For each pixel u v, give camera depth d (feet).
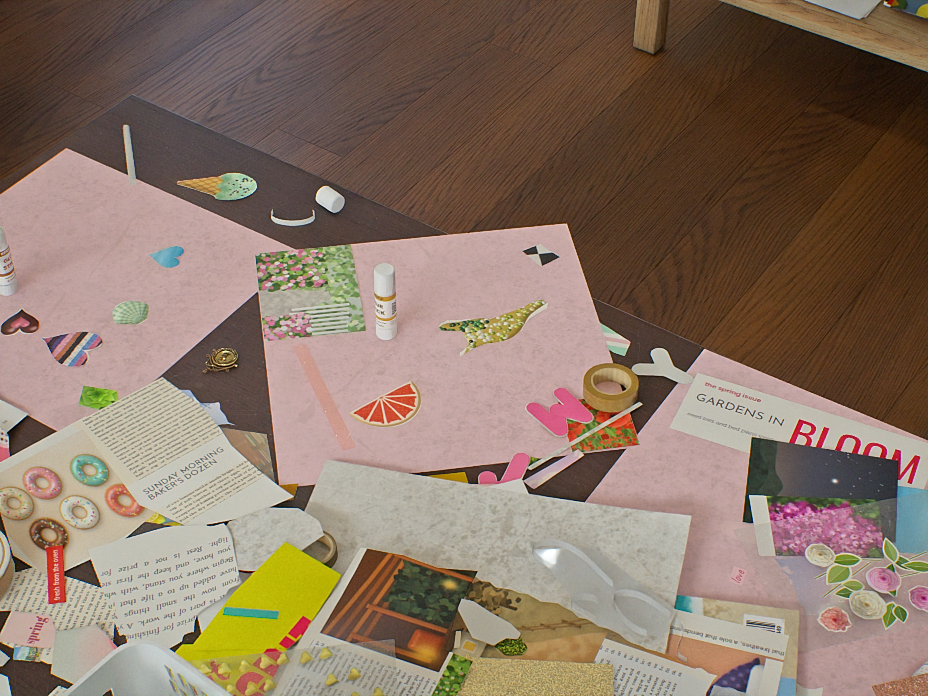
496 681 3.916
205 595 4.135
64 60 8.614
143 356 4.793
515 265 5.107
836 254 7.492
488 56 8.677
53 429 4.574
